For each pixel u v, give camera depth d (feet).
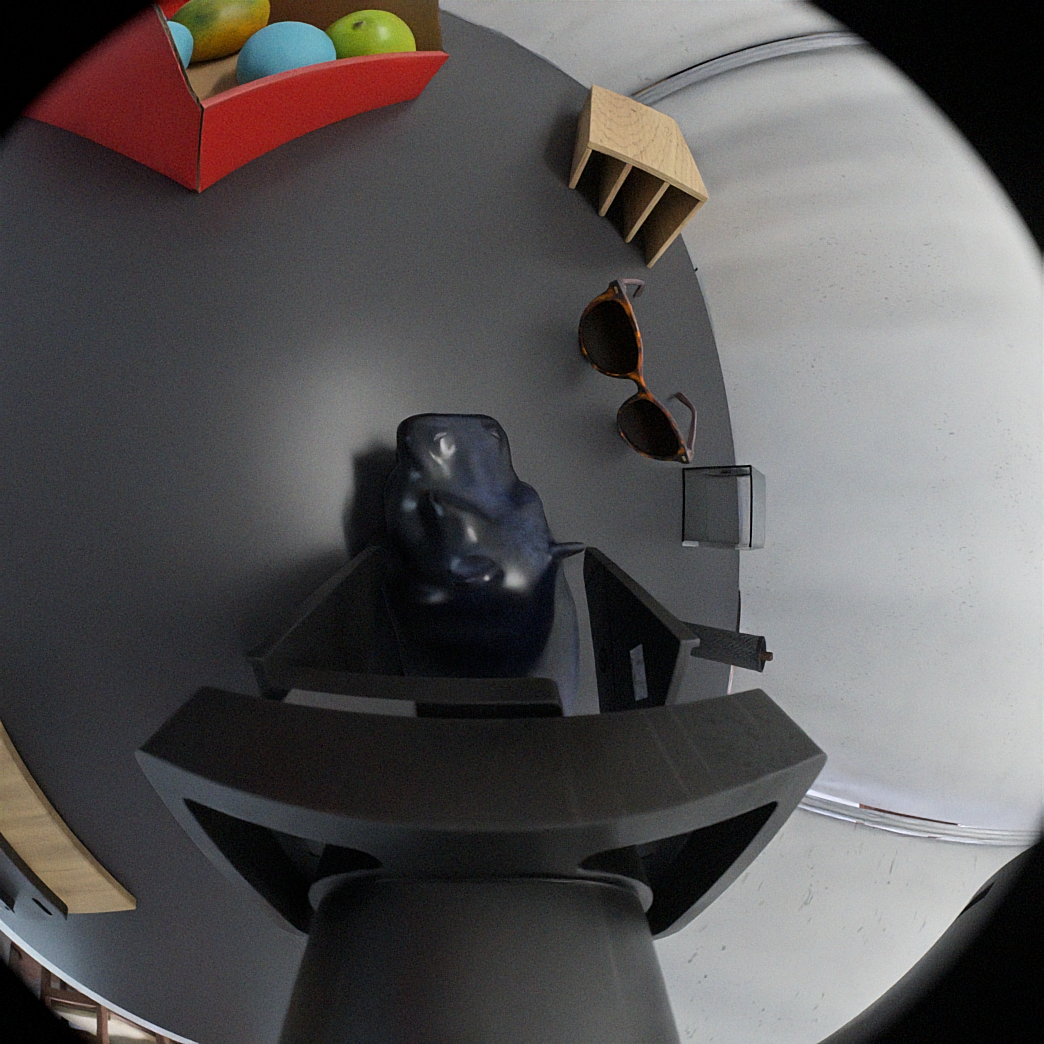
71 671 0.247
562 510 0.741
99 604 0.283
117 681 0.293
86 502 0.267
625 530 0.888
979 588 0.482
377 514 0.515
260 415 0.404
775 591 1.481
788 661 1.498
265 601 0.427
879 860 0.588
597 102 0.577
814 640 1.349
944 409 0.548
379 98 0.345
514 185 0.616
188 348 0.328
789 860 1.020
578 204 0.758
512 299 0.633
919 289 0.435
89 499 0.269
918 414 0.678
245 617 0.410
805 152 0.487
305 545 0.456
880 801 0.865
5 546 0.178
